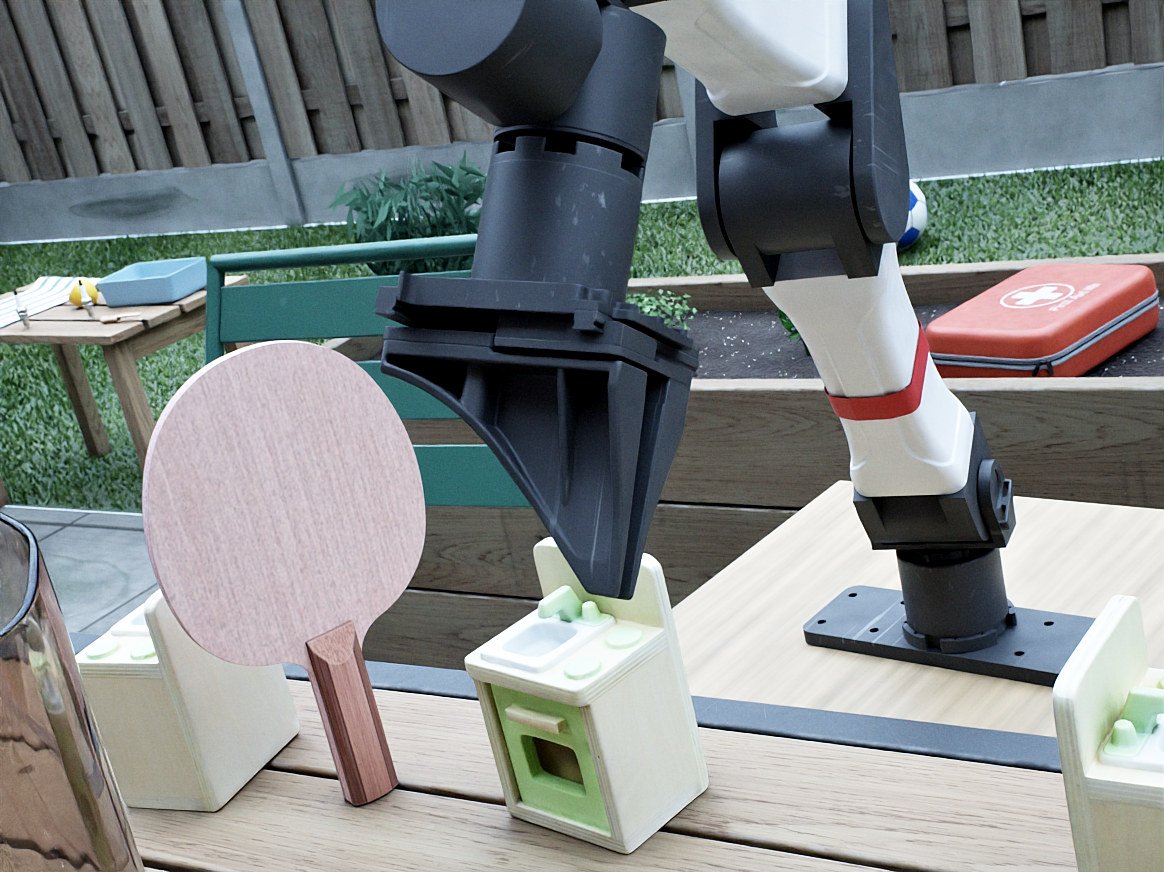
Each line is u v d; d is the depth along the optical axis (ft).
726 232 2.795
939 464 3.210
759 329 8.297
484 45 1.777
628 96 2.000
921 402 3.124
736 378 7.687
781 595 3.993
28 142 23.688
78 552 11.936
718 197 2.789
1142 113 15.409
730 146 2.791
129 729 3.157
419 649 8.824
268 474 2.861
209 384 2.776
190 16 21.122
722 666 3.732
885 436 3.165
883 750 2.880
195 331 12.071
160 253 21.674
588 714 2.649
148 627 3.031
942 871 2.538
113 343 11.387
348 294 5.221
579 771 2.780
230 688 3.182
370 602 3.013
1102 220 14.005
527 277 1.961
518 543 8.128
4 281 21.801
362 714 3.014
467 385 1.996
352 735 3.012
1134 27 15.140
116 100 22.586
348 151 20.610
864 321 2.922
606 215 1.984
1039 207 14.799
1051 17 15.477
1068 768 2.143
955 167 16.526
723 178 2.770
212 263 5.491
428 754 3.179
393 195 8.717
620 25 1.993
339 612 2.982
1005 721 3.295
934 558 3.481
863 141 2.667
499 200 1.998
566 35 1.844
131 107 22.325
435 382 2.036
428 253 5.055
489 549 8.251
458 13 1.797
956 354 6.858
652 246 16.610
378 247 5.144
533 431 1.989
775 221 2.752
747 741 2.979
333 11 20.020
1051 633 3.503
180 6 21.145
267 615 2.905
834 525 4.296
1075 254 13.367
